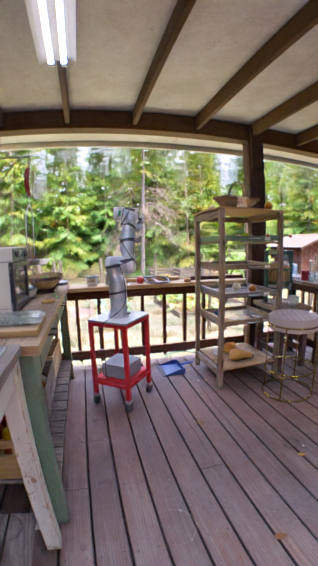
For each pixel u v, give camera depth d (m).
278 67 1.639
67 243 20.646
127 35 1.356
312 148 2.959
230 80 1.850
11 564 0.650
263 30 1.269
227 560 0.845
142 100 1.991
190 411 1.994
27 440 0.798
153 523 1.050
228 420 1.848
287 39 1.197
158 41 1.427
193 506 1.142
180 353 5.486
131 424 1.838
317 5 0.939
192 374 2.607
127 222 2.051
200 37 1.383
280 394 2.028
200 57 1.597
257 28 1.258
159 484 1.293
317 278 2.822
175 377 2.555
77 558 0.852
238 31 1.303
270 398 2.091
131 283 2.719
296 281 2.792
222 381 2.317
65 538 0.943
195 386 2.371
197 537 0.967
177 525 1.036
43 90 1.899
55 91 1.943
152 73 1.650
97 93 2.054
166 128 2.536
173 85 1.983
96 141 3.179
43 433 0.949
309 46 1.350
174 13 1.138
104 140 3.183
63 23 0.990
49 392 1.636
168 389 2.333
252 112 2.427
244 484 1.256
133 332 6.915
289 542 0.885
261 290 2.537
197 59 1.622
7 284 1.246
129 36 1.367
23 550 0.712
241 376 2.512
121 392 2.318
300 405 1.945
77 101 2.158
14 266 1.272
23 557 0.685
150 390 2.283
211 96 2.157
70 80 1.809
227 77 1.839
